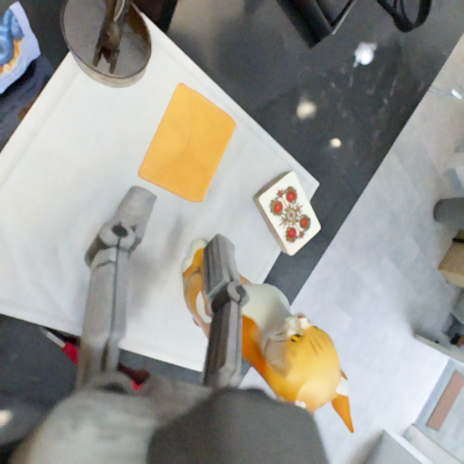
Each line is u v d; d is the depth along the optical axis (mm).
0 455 228
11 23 145
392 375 2441
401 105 371
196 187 255
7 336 215
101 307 65
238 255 297
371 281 2030
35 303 219
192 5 230
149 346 270
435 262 2403
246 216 292
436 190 2193
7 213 199
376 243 1971
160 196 248
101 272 74
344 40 308
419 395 2766
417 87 379
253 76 267
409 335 2442
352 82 325
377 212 1909
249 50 260
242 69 260
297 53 284
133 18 192
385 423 2554
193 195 255
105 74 192
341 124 329
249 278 310
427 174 2095
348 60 316
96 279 73
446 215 2123
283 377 125
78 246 225
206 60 244
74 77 202
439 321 2653
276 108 285
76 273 228
